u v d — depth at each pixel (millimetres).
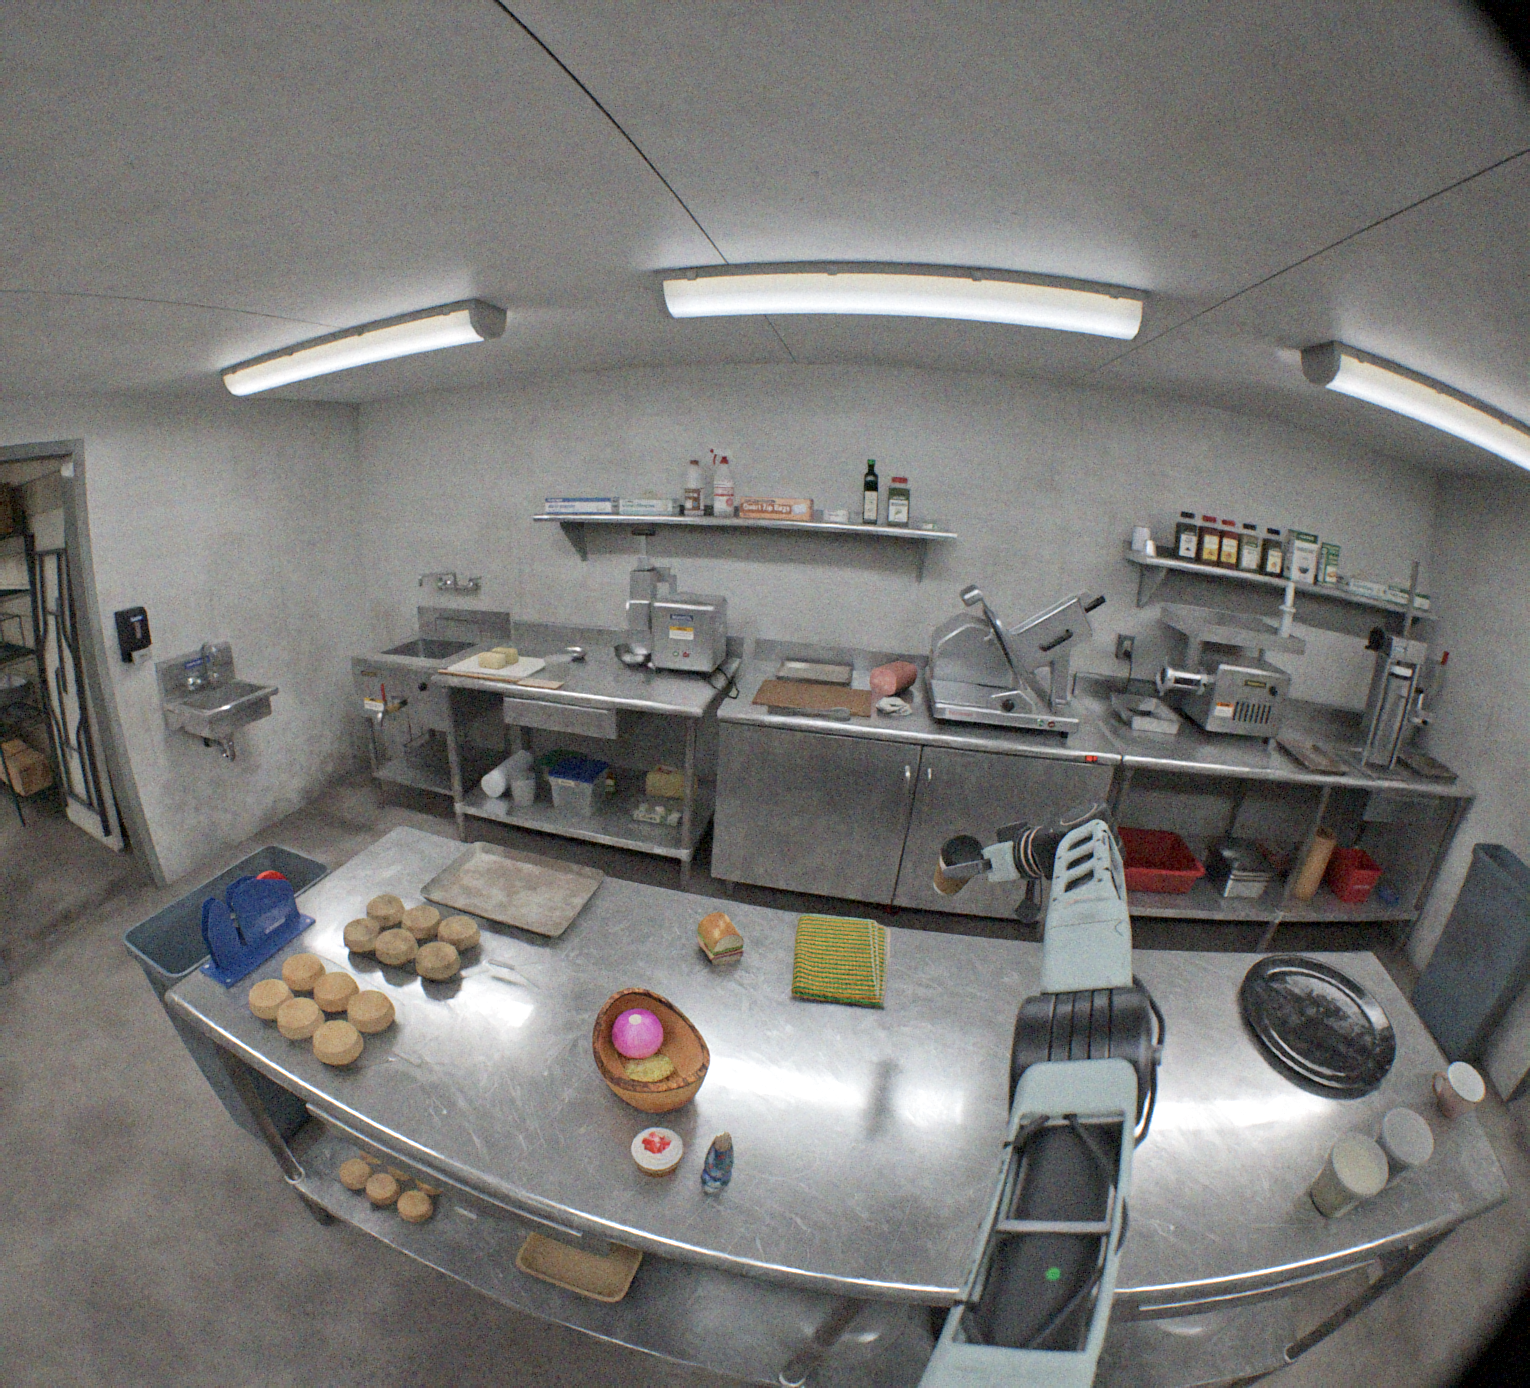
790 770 2355
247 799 3080
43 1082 1370
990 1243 223
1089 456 2221
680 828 2816
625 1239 599
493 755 3650
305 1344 854
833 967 1042
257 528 2975
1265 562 1826
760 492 2829
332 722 3657
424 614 3671
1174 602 2215
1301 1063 565
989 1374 146
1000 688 2309
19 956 1905
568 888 1329
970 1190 593
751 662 3067
